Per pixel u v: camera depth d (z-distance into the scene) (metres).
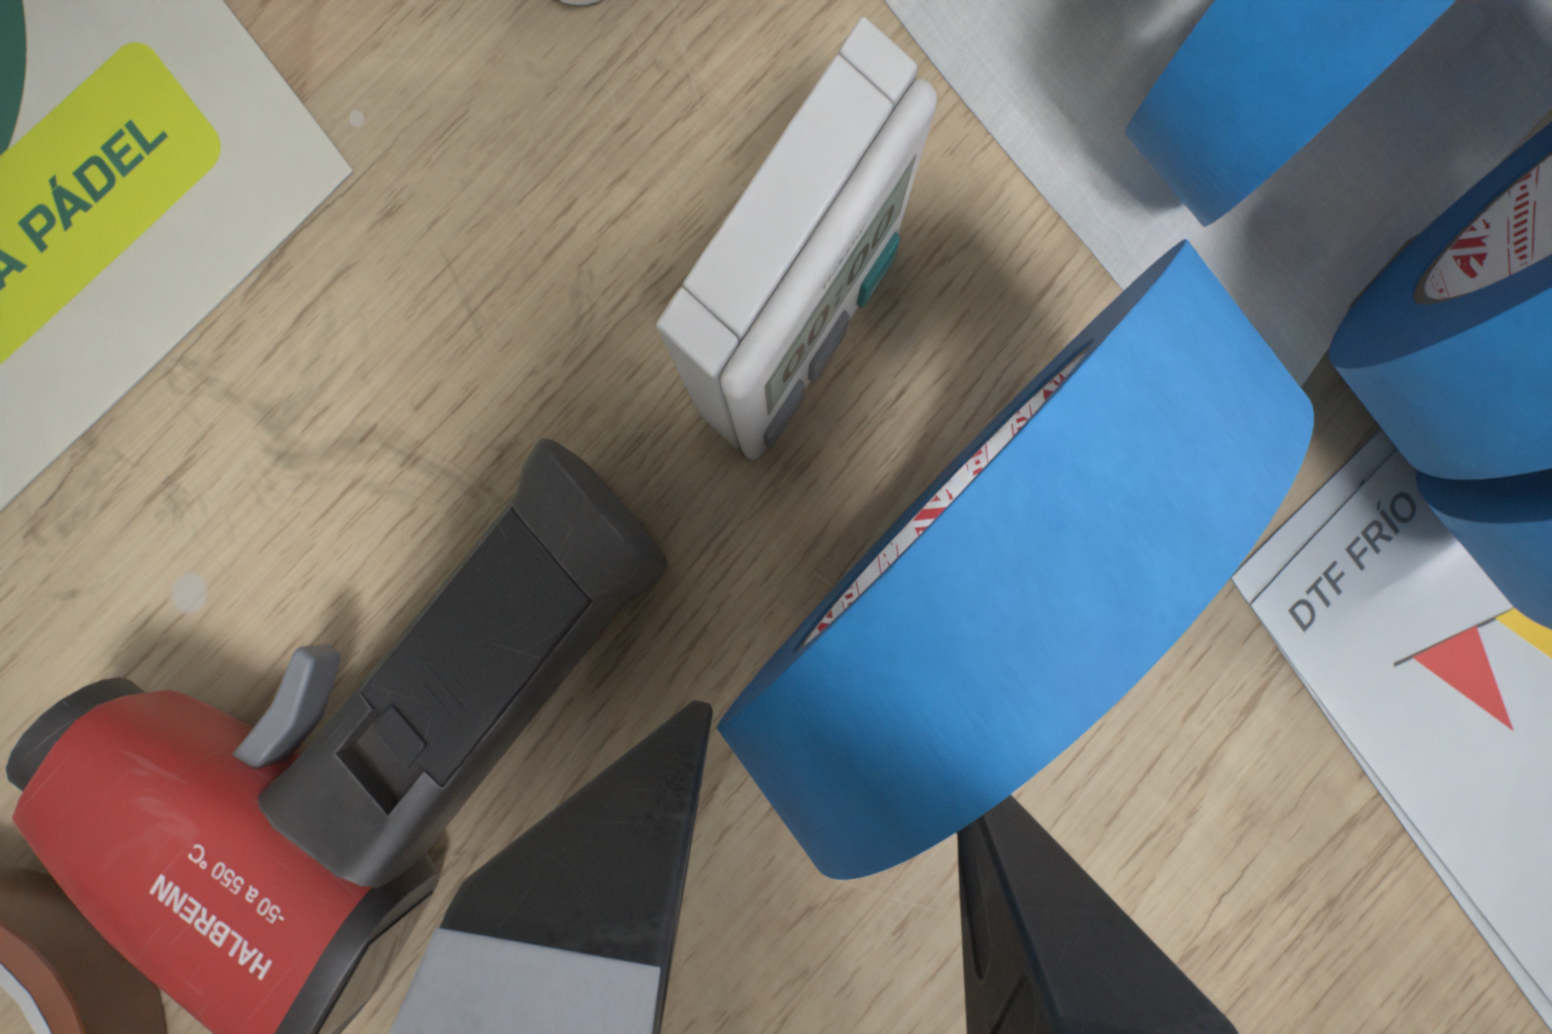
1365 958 0.209
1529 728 0.212
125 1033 0.191
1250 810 0.211
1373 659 0.212
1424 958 0.209
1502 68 0.223
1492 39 0.223
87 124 0.214
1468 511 0.173
